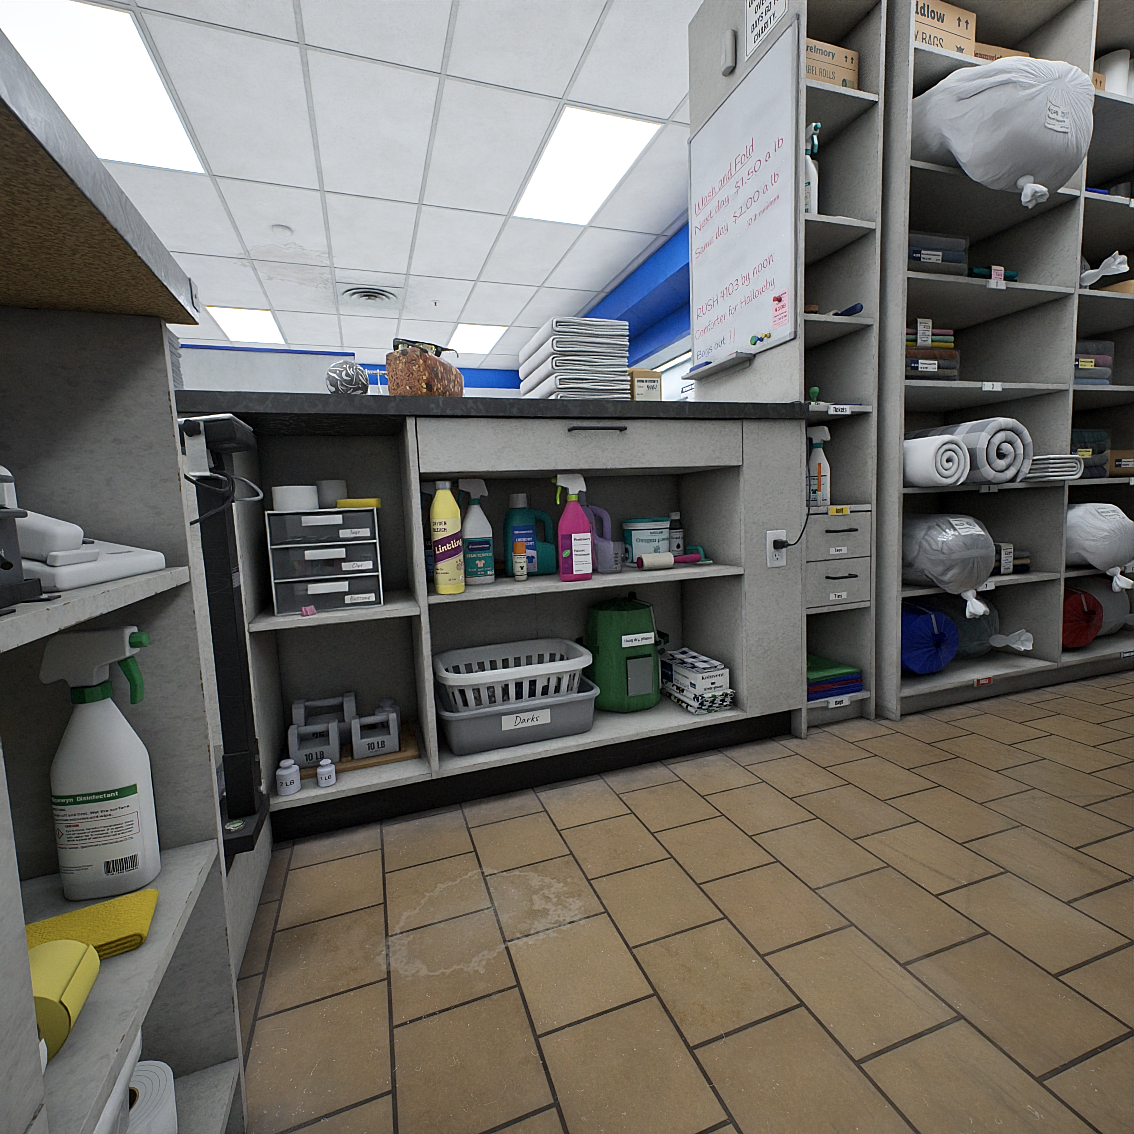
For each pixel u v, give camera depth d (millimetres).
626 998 940
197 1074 737
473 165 3540
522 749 1606
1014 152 1748
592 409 1544
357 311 5974
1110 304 2290
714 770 1702
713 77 2122
